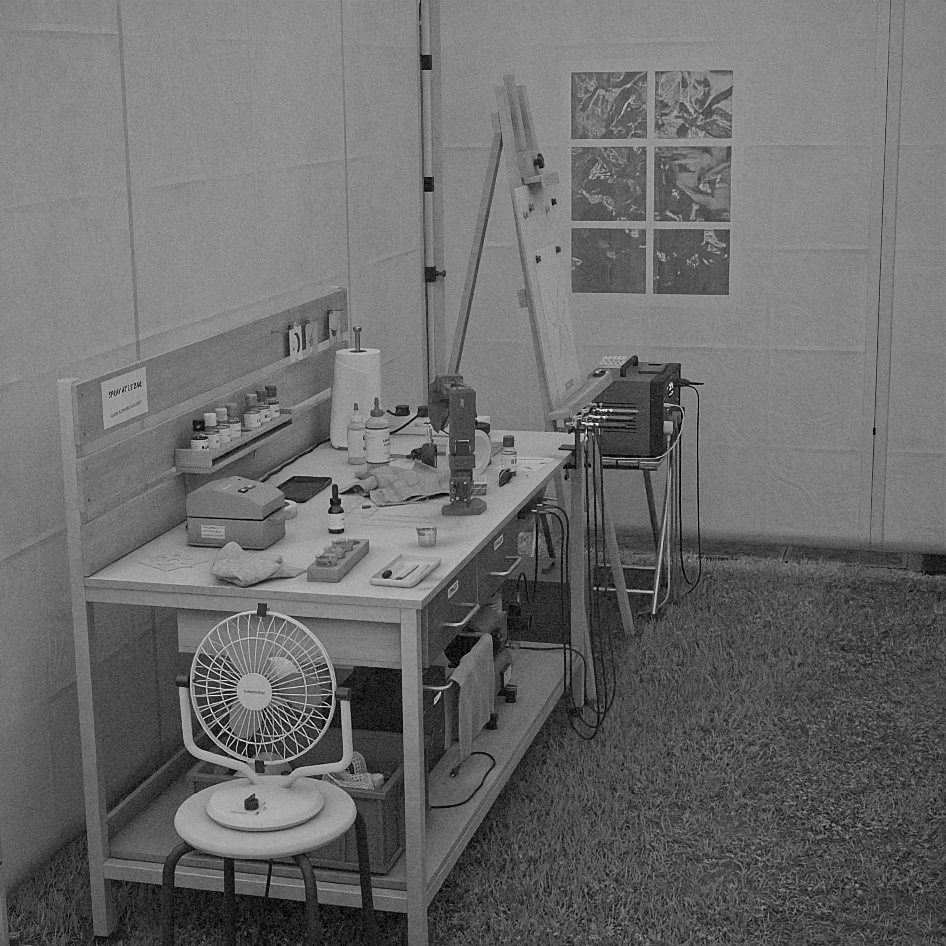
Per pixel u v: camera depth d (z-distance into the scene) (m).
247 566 3.199
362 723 3.604
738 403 5.827
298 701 2.930
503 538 3.660
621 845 3.820
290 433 4.225
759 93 5.594
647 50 5.658
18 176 3.354
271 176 4.603
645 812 4.019
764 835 3.892
